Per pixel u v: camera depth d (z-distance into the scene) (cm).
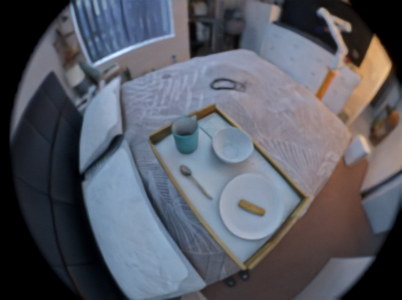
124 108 88.5
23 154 21.6
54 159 46.8
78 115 93.3
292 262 82.8
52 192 36.7
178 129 45.9
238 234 32.5
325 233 92.7
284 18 138.5
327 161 68.6
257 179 42.2
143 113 83.8
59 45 64.8
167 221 53.5
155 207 56.5
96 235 43.0
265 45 186.0
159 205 56.8
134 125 79.4
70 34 69.8
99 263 40.9
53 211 31.7
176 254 37.5
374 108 227.8
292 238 95.5
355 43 71.7
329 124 85.2
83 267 28.6
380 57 53.7
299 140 76.7
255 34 194.3
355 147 116.0
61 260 19.5
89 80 131.7
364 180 114.4
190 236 50.2
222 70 102.3
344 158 137.0
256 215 36.7
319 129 82.0
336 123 85.4
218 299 68.4
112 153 68.8
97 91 111.4
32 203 19.8
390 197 54.8
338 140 77.7
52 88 52.4
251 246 32.1
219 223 35.7
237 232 33.0
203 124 53.8
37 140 34.1
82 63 119.6
